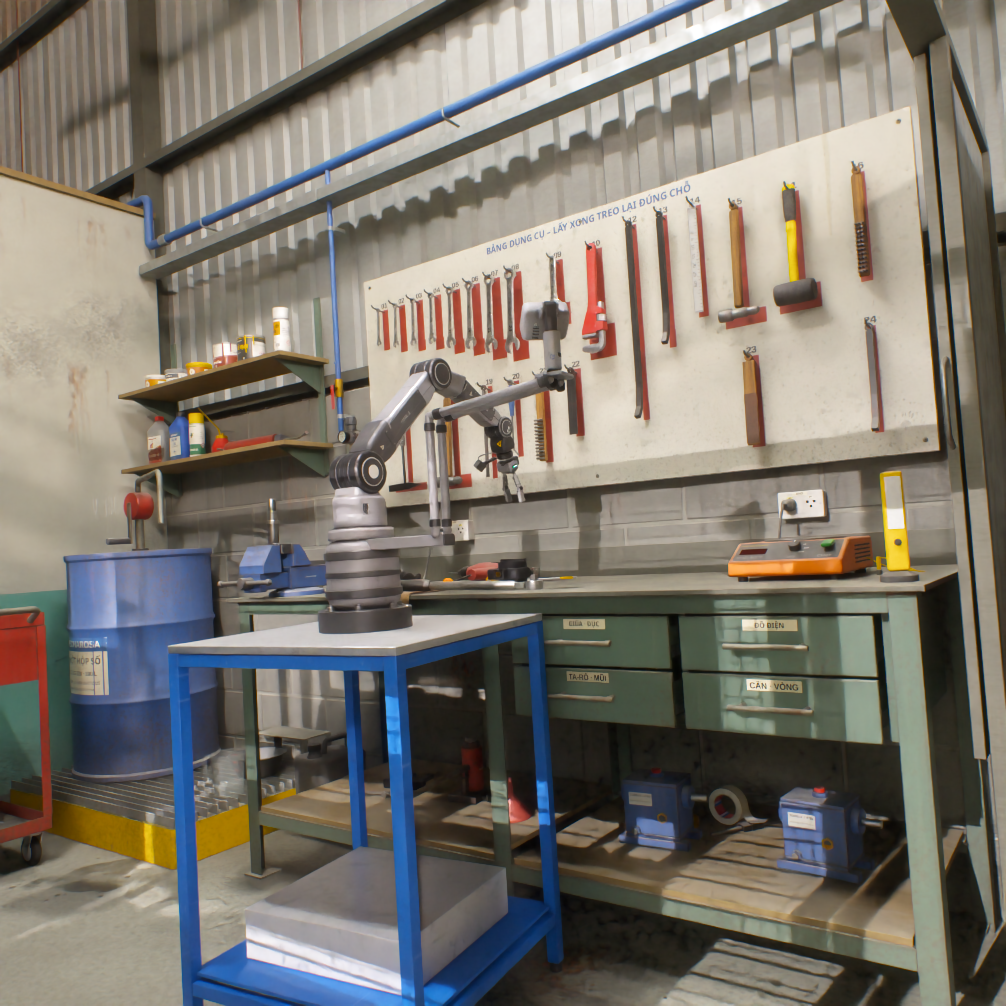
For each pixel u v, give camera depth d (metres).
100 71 4.660
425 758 3.109
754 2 2.290
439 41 3.234
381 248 3.414
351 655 1.517
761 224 2.318
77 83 4.805
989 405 1.737
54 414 3.675
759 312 2.321
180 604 3.386
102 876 2.704
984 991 1.743
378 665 1.488
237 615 3.753
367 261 3.428
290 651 1.585
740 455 2.351
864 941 1.587
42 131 5.014
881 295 2.138
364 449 1.870
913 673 1.539
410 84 3.291
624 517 2.632
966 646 1.498
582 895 1.944
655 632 1.836
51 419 3.663
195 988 1.698
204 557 3.539
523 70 3.000
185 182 4.177
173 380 3.588
